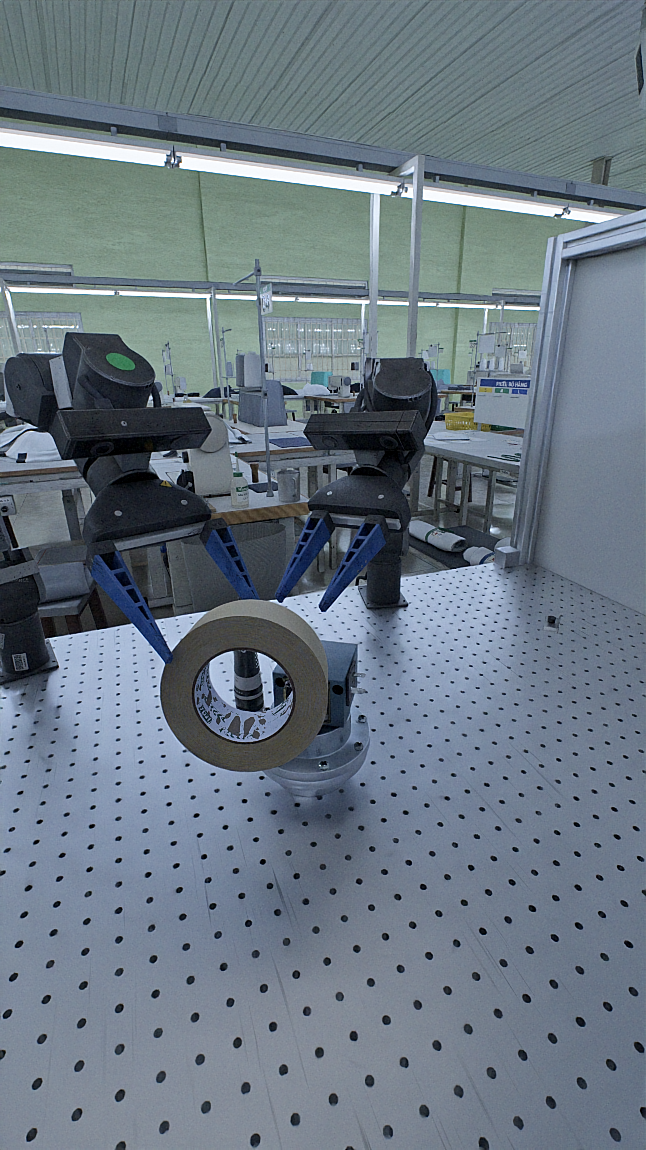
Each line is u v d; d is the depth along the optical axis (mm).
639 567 909
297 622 411
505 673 749
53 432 390
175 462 2339
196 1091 320
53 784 560
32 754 604
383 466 525
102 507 415
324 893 440
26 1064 333
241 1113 310
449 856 472
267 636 384
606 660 777
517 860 467
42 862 471
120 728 646
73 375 436
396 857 471
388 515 493
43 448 2473
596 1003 361
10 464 2356
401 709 674
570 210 3237
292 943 402
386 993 369
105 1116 309
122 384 415
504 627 879
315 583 2903
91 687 730
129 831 502
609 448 930
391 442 487
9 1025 353
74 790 552
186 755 600
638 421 869
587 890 439
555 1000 363
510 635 853
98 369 408
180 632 883
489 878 451
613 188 3298
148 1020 355
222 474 1694
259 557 1523
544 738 618
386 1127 305
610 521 951
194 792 547
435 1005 361
